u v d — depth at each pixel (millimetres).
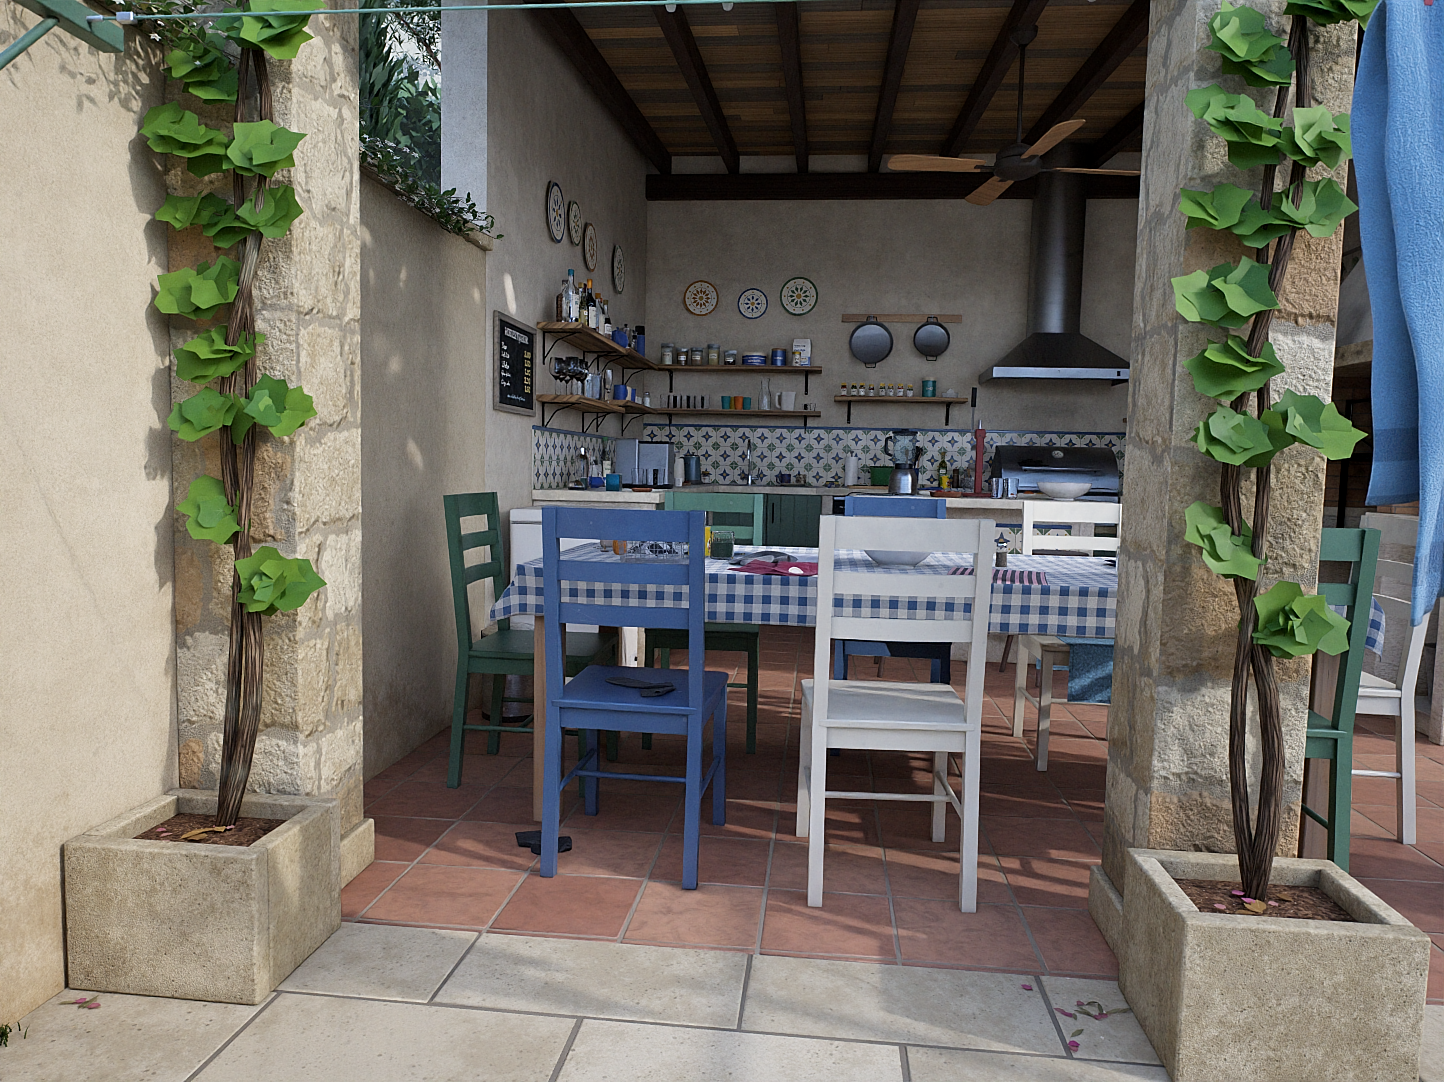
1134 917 1880
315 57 2119
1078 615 2552
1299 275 1853
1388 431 1172
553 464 5104
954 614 2584
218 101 1983
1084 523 5224
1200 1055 1641
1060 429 7319
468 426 3904
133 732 2040
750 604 2643
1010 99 5841
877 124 5936
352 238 2310
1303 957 1610
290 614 2127
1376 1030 1607
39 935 1807
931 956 2078
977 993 1937
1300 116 1764
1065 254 6930
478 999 1869
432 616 3602
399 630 3322
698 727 2377
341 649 2321
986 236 7267
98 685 1937
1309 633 1810
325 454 2218
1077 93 5276
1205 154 1854
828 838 2731
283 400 2026
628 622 2358
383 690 3214
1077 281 6935
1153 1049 1758
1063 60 5124
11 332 1702
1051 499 5280
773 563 2832
